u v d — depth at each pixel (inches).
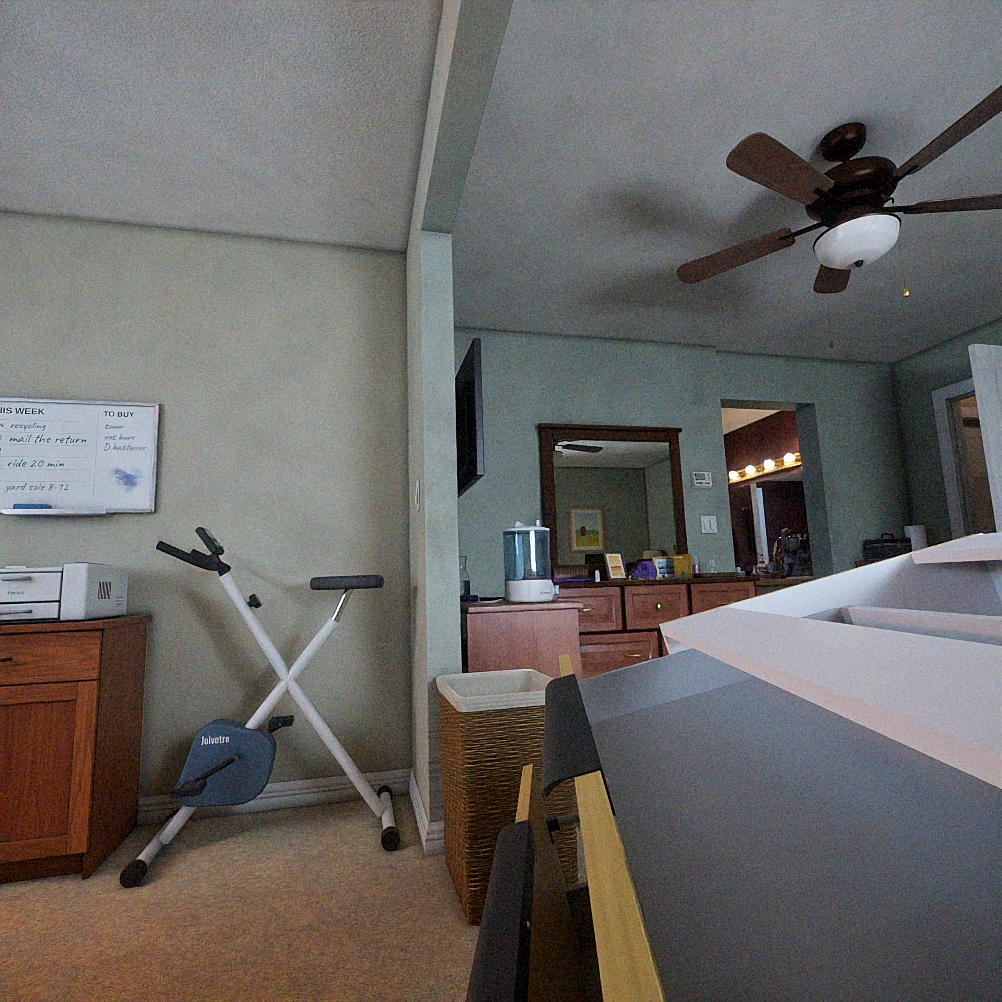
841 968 11.05
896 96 78.02
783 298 134.08
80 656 73.04
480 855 58.98
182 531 94.30
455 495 81.76
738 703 29.52
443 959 53.07
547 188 93.88
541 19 65.67
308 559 98.28
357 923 59.25
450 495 81.59
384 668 98.64
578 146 85.04
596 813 11.23
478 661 80.92
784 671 16.85
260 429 99.48
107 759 75.93
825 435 169.26
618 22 66.33
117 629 79.05
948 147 71.61
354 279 107.29
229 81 72.25
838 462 168.96
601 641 120.13
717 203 99.12
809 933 12.20
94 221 97.98
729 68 72.84
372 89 74.12
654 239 109.01
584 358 150.68
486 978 16.39
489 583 136.19
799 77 74.51
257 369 100.81
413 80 73.01
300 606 96.90
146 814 87.02
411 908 61.67
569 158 87.39
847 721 23.04
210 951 55.44
